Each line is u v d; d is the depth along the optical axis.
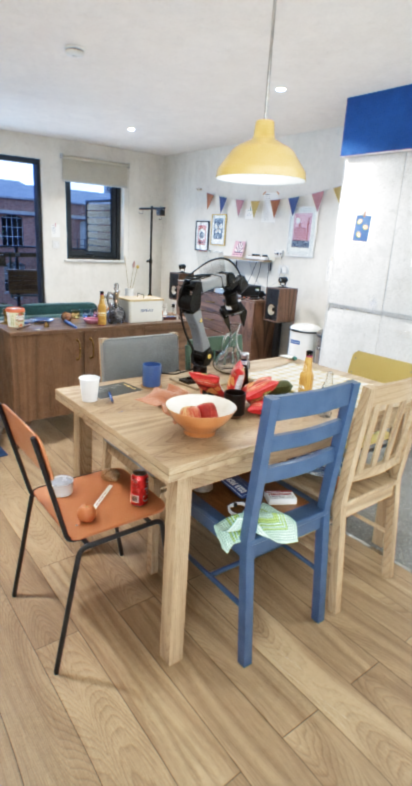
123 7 2.341
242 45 2.719
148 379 2.088
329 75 3.131
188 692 1.571
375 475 2.083
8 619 1.824
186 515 1.534
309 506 1.809
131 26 2.548
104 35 2.684
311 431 1.563
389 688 1.623
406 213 3.409
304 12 2.295
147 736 1.429
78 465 2.099
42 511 2.521
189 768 1.352
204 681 1.612
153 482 1.992
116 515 1.696
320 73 3.103
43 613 1.861
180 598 1.611
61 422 3.682
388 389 1.743
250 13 2.330
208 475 1.574
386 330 3.636
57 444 3.304
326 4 2.213
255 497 1.519
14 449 1.731
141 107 4.185
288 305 4.867
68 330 3.132
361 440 1.754
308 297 5.006
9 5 2.409
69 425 3.633
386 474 2.098
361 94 3.491
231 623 1.858
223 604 1.950
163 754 1.383
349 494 1.913
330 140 4.585
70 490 1.808
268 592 2.029
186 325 3.692
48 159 5.824
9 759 1.359
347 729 1.481
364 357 2.750
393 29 2.437
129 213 6.596
